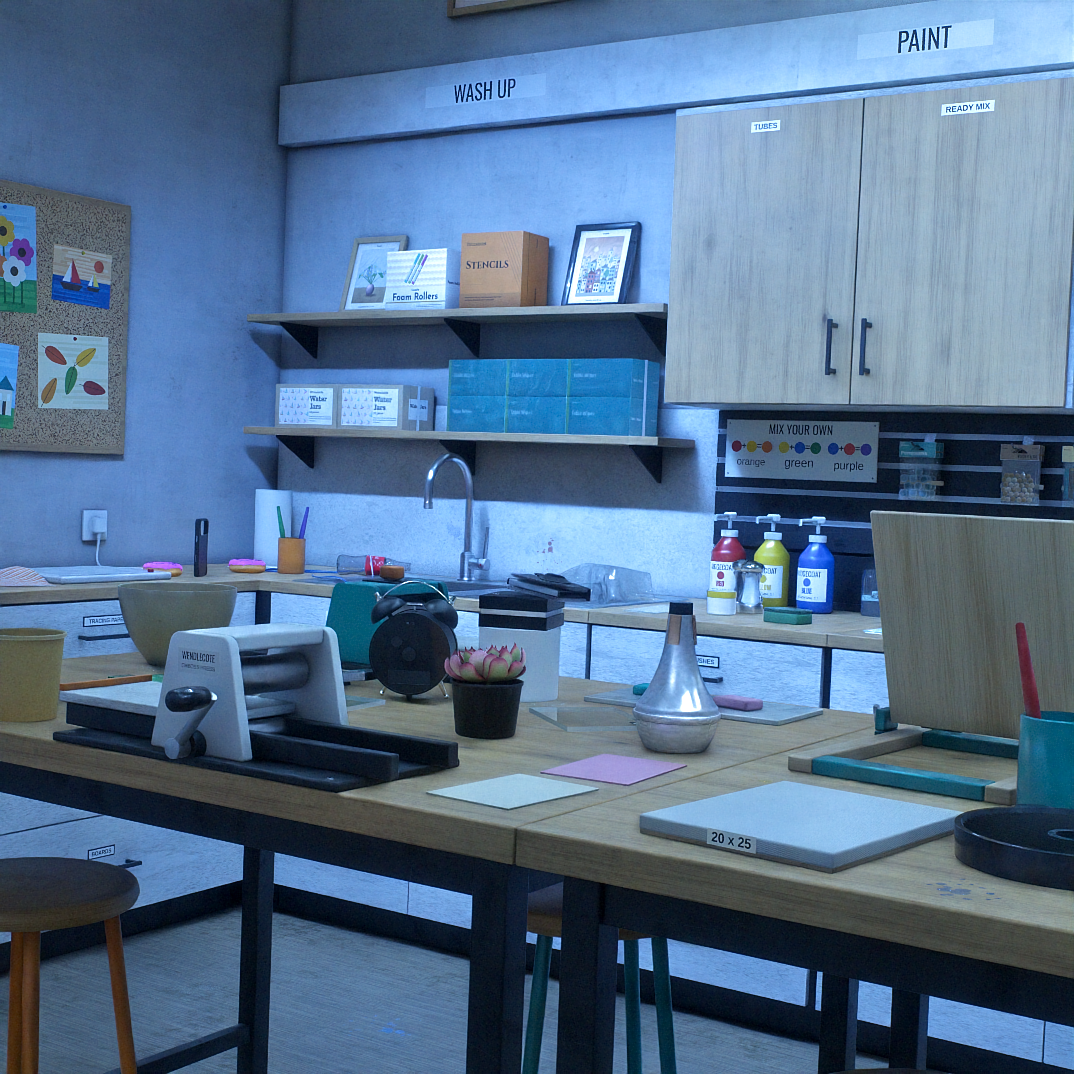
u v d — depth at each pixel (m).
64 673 2.387
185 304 4.815
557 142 4.577
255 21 4.987
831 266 3.771
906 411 3.961
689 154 3.972
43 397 4.379
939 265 3.628
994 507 3.882
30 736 1.856
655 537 4.407
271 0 5.039
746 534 4.245
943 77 3.916
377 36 4.929
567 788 1.662
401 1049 3.426
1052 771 1.585
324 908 4.364
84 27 4.450
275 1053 3.375
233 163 4.945
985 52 3.839
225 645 1.703
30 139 4.323
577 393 4.336
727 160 3.915
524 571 4.646
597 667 3.796
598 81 4.430
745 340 3.896
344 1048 3.419
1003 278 3.549
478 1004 1.554
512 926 1.547
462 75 4.682
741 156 3.894
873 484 4.050
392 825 1.564
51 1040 3.398
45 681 1.956
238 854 4.369
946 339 3.622
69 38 4.410
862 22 4.007
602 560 4.502
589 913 1.483
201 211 4.847
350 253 5.001
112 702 1.825
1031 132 3.511
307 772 1.651
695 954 3.664
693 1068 3.383
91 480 4.560
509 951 1.545
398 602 2.240
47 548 4.447
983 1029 3.300
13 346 4.289
